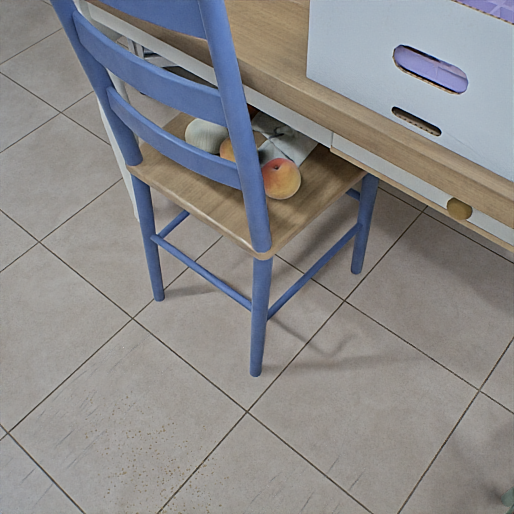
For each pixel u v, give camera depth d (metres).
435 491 1.191
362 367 1.352
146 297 1.471
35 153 1.774
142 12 0.633
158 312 1.445
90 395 1.323
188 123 1.166
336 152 0.866
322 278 1.495
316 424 1.276
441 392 1.313
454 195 0.690
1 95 1.935
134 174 1.110
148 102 1.901
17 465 1.235
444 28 0.584
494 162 0.650
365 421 1.278
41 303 1.466
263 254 0.984
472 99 0.616
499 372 1.339
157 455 1.243
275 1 0.867
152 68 0.739
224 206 1.040
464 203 0.723
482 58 0.578
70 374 1.354
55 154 1.770
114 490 1.203
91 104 1.900
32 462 1.238
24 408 1.308
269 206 1.038
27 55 2.059
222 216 1.026
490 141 0.636
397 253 1.536
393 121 0.712
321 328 1.412
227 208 1.037
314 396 1.313
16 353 1.387
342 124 0.738
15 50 2.078
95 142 1.797
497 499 1.180
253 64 0.781
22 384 1.341
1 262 1.541
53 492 1.203
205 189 1.064
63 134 1.820
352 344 1.386
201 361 1.367
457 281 1.483
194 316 1.437
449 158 0.674
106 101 0.961
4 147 1.792
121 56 0.762
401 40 0.627
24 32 2.141
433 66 0.638
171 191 1.063
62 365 1.367
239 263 1.526
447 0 0.562
